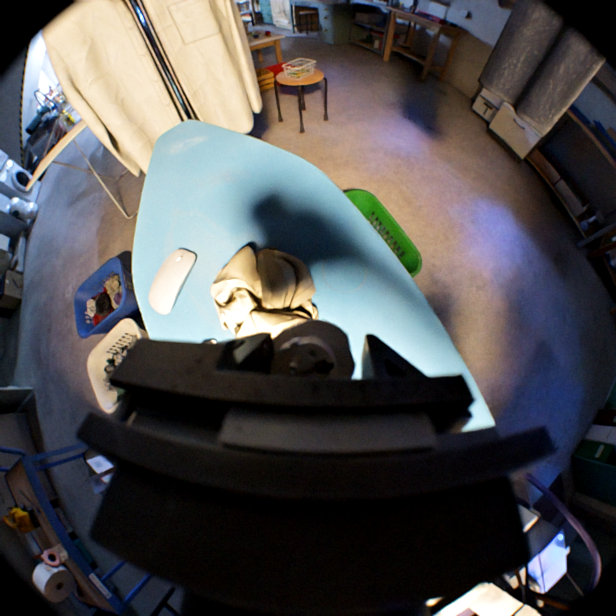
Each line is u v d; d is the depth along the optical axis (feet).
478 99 4.681
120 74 0.883
